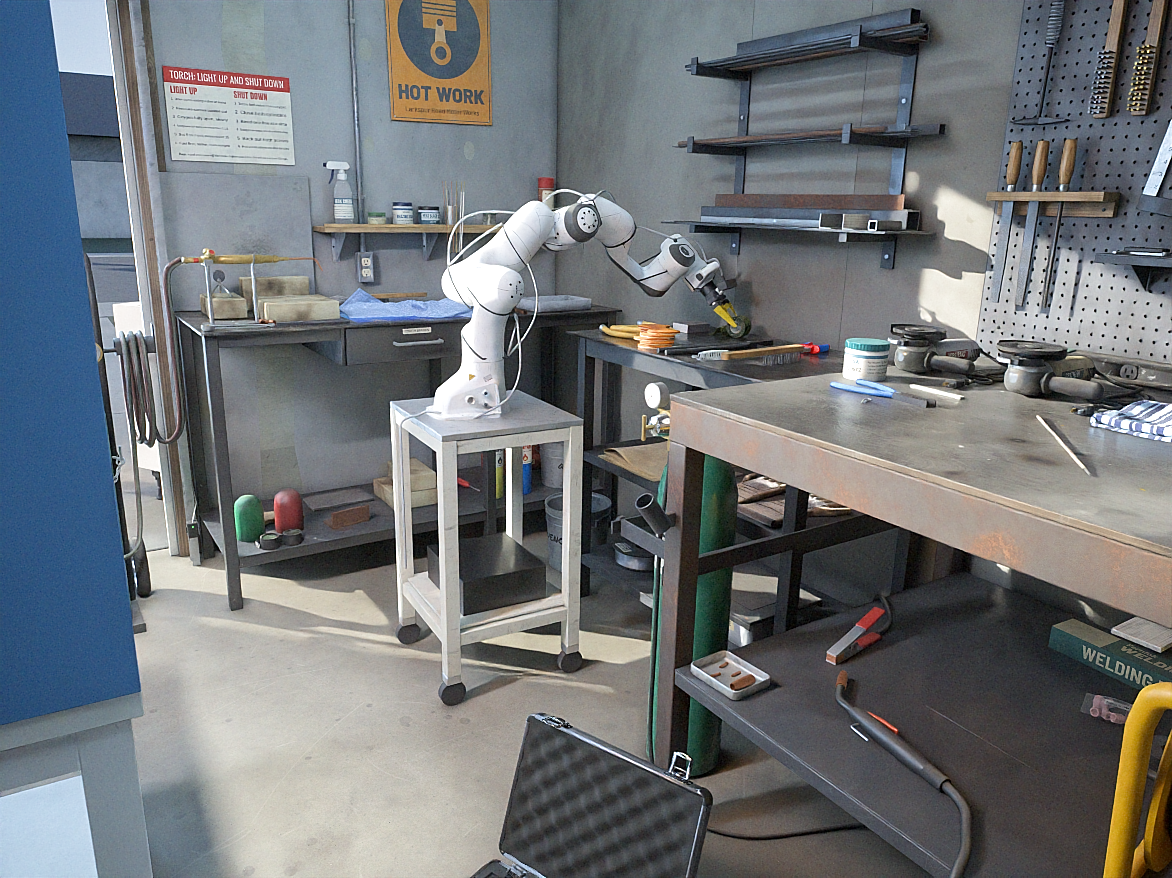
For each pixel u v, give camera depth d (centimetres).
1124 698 163.0
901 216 216.9
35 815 149.8
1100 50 177.1
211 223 293.4
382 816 184.9
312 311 277.3
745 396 158.4
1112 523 97.1
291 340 265.3
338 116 309.2
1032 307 196.0
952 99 208.1
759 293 271.2
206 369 254.7
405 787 194.2
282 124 299.2
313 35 298.4
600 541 308.4
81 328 62.0
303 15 295.2
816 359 228.9
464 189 341.9
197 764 200.4
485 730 215.8
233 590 273.4
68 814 150.2
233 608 274.8
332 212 316.0
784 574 205.1
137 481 261.9
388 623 269.2
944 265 215.6
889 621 189.0
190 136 284.7
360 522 303.1
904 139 219.8
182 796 189.6
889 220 210.6
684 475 159.2
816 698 160.7
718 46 272.5
